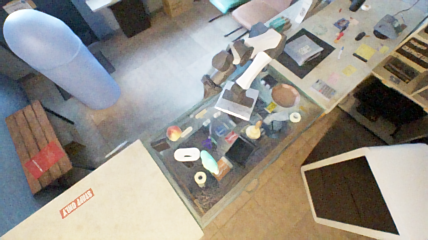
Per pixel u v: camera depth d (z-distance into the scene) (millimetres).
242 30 2671
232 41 2544
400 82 1507
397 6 1413
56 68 1444
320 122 2033
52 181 1366
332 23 1340
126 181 881
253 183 1766
